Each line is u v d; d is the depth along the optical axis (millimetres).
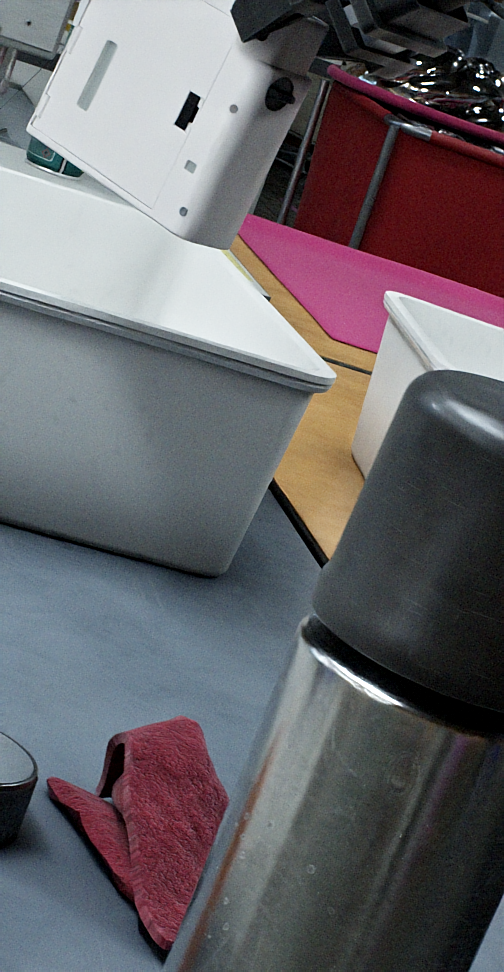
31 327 1192
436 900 571
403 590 557
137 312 1558
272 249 2463
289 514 1483
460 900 575
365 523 570
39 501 1231
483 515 548
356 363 2032
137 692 1069
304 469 1594
